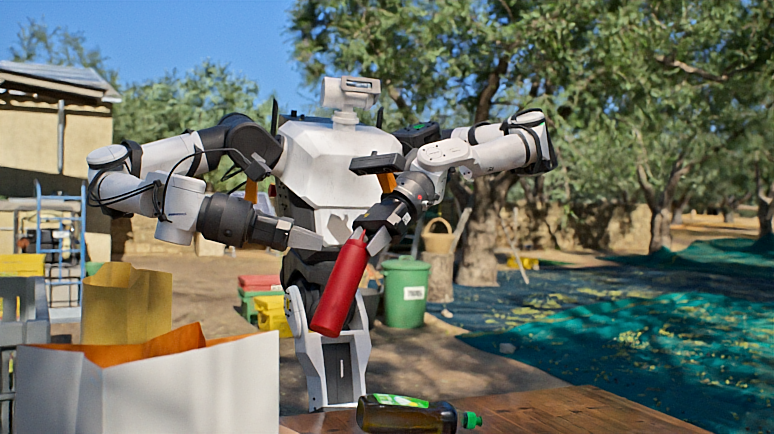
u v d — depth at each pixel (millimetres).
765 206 17550
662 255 13086
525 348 5537
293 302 1682
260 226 1259
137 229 12219
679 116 12693
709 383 4621
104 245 9255
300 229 1342
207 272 9858
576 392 1696
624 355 5366
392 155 1319
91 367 646
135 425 653
